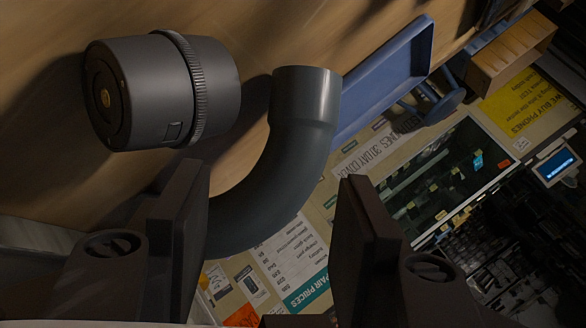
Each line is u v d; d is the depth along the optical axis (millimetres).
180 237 91
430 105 3023
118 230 87
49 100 260
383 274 94
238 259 2967
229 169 461
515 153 2833
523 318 5462
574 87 2805
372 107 560
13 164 282
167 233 89
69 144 297
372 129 3051
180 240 91
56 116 272
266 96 396
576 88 2801
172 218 89
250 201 344
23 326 52
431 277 85
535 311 5460
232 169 465
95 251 81
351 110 528
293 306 2817
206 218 128
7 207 308
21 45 226
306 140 341
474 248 5610
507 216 5541
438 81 3061
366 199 109
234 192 355
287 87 344
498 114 2921
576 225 4172
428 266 89
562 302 5438
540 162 3018
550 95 2895
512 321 84
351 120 552
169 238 89
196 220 107
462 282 84
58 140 288
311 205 2979
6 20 213
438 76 3071
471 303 78
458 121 2957
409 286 80
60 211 346
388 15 418
